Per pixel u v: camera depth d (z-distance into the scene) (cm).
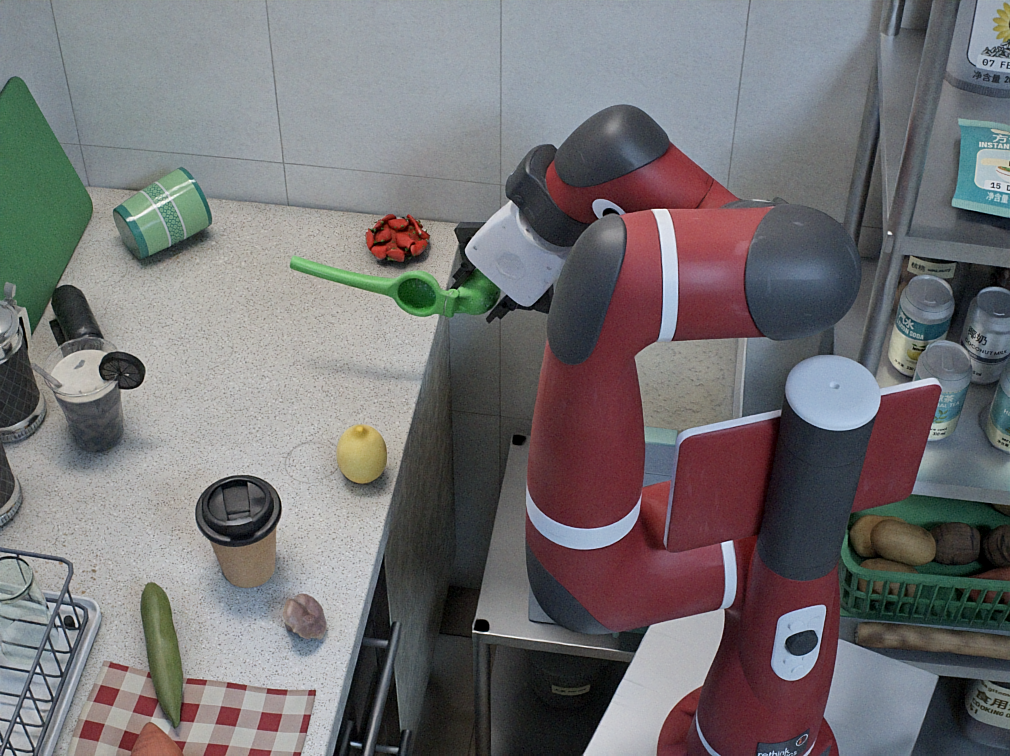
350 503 182.1
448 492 249.5
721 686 161.9
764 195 204.7
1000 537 209.3
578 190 163.6
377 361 197.7
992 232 156.6
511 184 170.2
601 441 132.6
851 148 197.1
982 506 224.4
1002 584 200.5
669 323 122.4
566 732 247.1
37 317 201.3
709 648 187.0
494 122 203.1
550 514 141.6
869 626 206.3
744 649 156.9
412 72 199.4
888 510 223.8
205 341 199.8
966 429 186.7
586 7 188.5
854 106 192.5
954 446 184.8
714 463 138.0
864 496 148.1
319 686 165.0
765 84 192.4
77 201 212.7
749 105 195.0
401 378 195.7
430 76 199.4
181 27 199.4
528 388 237.6
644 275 120.8
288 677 165.7
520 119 202.2
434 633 251.7
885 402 139.1
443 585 256.1
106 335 200.4
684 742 175.1
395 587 207.8
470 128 204.4
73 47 204.1
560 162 164.3
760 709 159.3
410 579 220.1
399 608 213.1
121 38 202.0
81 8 199.3
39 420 188.6
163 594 168.1
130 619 170.4
